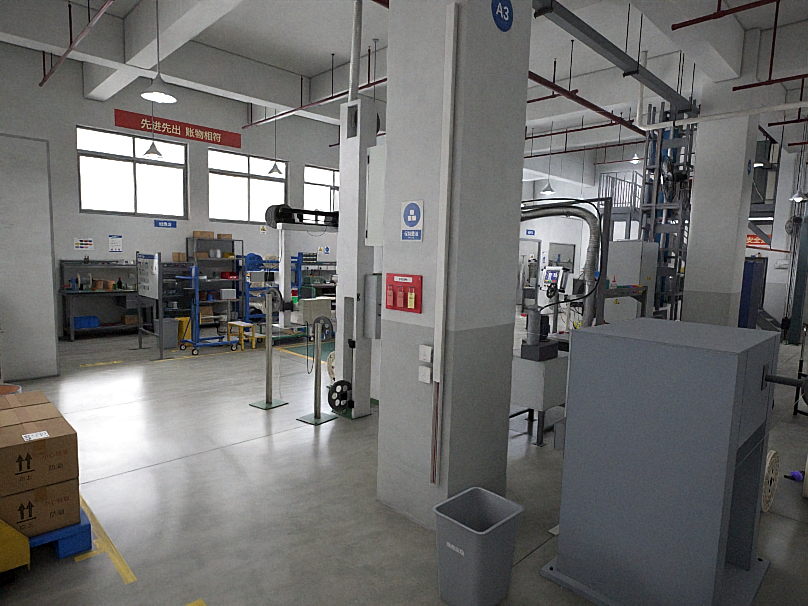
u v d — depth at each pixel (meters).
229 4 5.106
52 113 8.217
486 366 2.945
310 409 5.070
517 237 3.040
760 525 3.077
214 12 5.289
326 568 2.535
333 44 7.437
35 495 2.465
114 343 8.176
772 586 2.497
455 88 2.604
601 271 4.489
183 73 7.397
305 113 9.039
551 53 7.530
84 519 2.653
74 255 8.629
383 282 3.088
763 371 2.284
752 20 6.327
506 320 3.046
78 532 2.584
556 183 18.001
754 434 2.515
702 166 7.038
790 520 3.148
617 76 7.949
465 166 2.630
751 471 2.533
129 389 5.587
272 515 3.026
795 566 2.668
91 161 8.807
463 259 2.695
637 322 2.752
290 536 2.809
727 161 6.821
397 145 2.934
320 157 11.940
